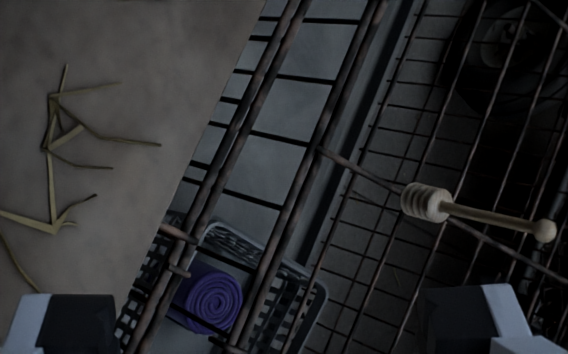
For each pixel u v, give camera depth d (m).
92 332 0.143
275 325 1.466
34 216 0.418
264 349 1.348
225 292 1.281
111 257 0.443
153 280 1.222
